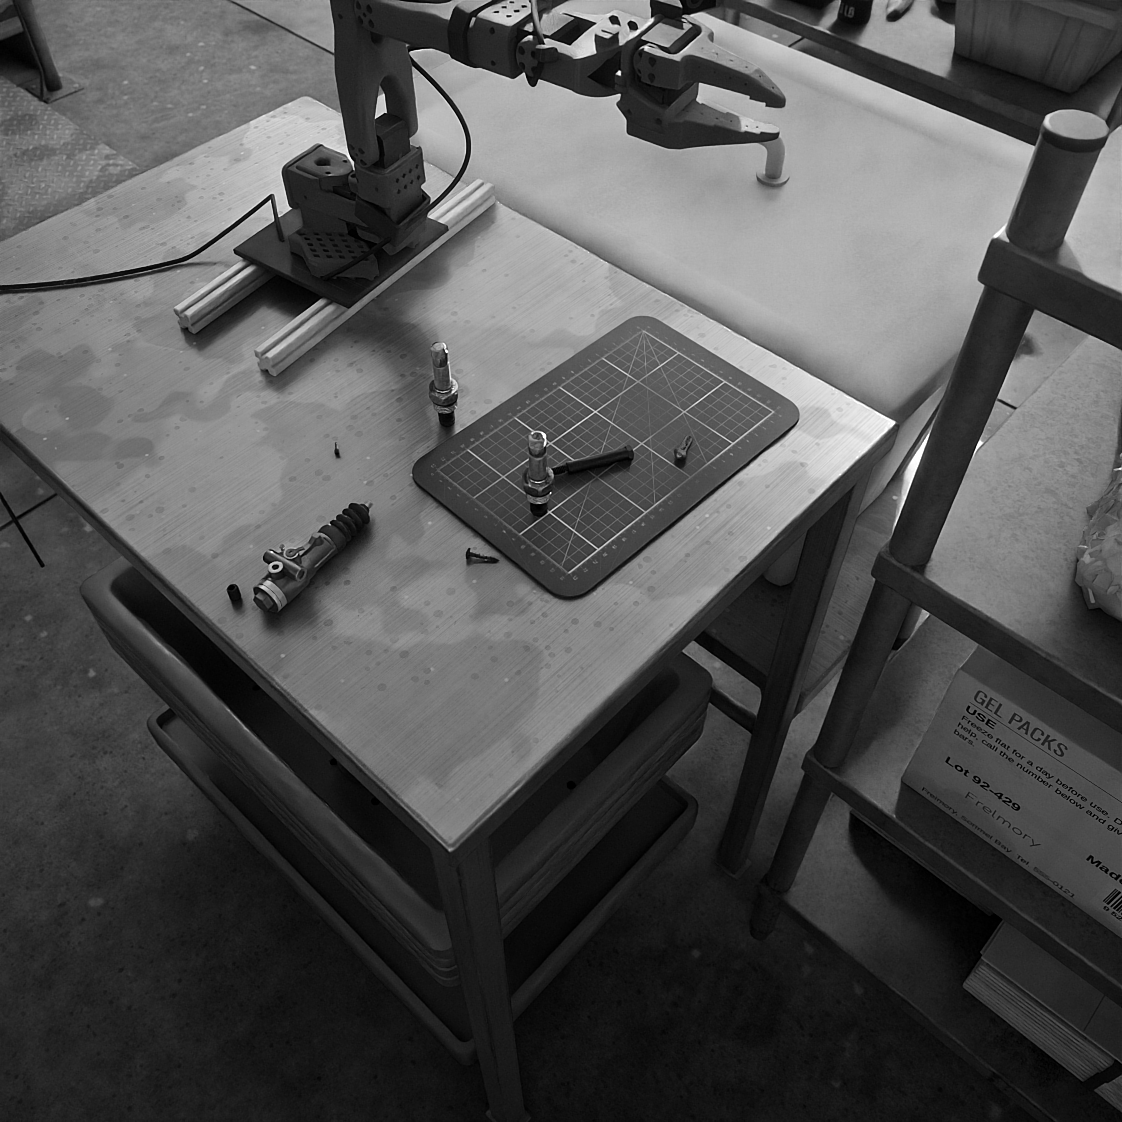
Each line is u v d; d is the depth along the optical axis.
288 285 0.972
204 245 0.991
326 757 1.373
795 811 1.172
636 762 1.111
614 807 1.141
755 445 0.841
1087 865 0.938
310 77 2.907
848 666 0.951
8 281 0.979
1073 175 0.565
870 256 1.051
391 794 0.664
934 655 1.153
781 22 2.629
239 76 2.913
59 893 1.514
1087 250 0.602
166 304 0.957
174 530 0.795
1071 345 2.215
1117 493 0.789
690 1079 1.359
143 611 1.306
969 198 1.110
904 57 2.486
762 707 1.198
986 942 1.283
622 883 1.342
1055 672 0.773
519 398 0.875
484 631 0.737
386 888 1.025
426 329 0.934
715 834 1.562
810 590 1.013
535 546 0.779
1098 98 2.369
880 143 1.175
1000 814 0.982
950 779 1.004
